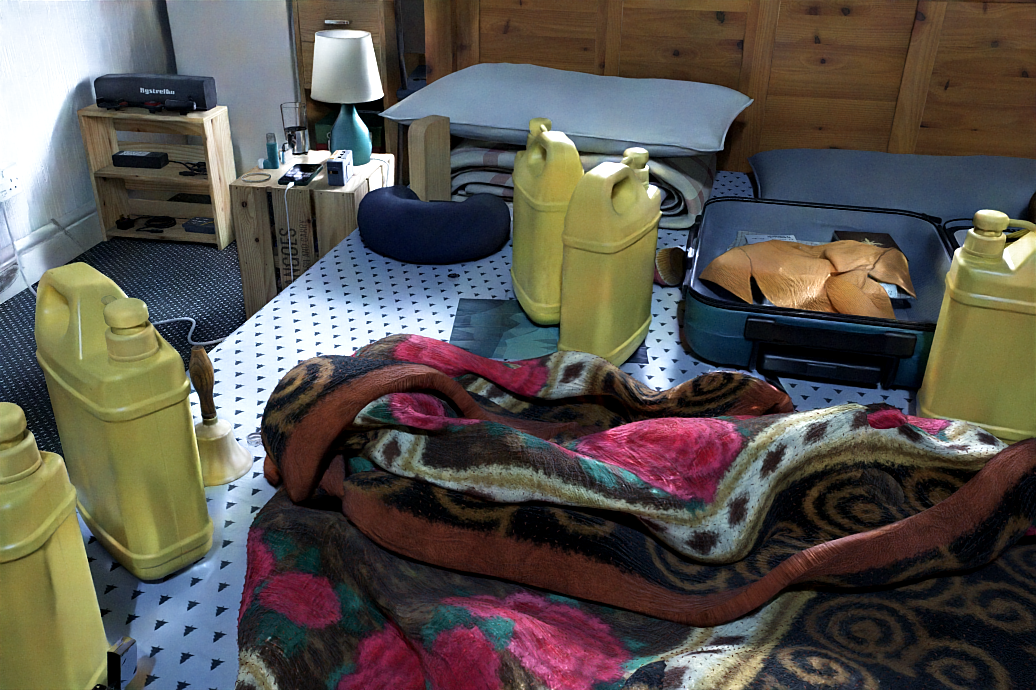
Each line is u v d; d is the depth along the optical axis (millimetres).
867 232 1620
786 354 1275
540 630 746
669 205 1859
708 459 911
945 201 1731
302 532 870
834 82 2139
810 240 1665
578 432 1064
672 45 2190
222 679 807
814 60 2129
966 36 2035
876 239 1589
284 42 3305
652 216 1263
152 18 3311
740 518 896
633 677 729
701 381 1036
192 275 2832
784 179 1850
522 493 858
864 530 919
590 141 1788
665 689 708
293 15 3250
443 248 1622
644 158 1262
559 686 699
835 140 2194
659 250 1746
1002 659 813
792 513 942
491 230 1653
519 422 1046
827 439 942
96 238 3049
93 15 2973
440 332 1421
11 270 2658
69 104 2886
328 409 912
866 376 1253
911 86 2096
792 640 811
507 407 1095
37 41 2721
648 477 886
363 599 832
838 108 2161
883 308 1379
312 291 1548
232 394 1242
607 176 1168
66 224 2889
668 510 856
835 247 1542
